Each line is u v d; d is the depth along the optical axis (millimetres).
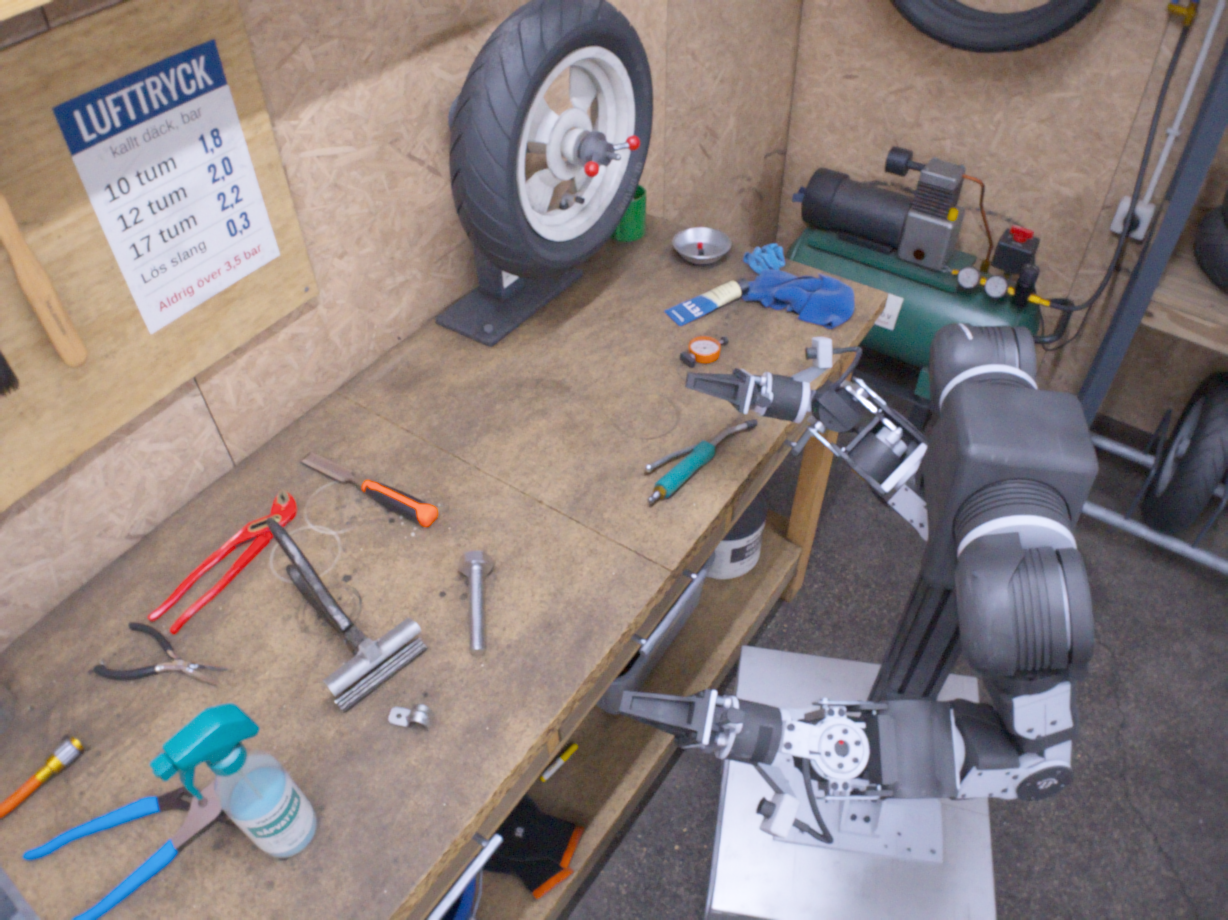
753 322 1424
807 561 2025
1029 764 747
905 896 1135
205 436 1149
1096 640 1951
